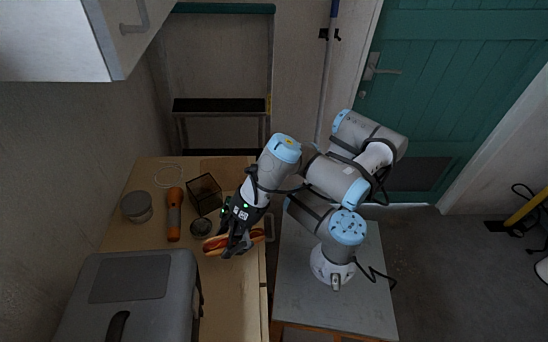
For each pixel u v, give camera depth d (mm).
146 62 1066
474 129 1512
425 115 1435
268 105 1117
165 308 456
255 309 626
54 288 562
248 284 665
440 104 1390
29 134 500
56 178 567
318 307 721
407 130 1501
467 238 1781
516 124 1378
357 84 1186
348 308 721
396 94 1341
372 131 649
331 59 1108
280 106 1256
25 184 490
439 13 1075
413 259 1668
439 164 1690
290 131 1358
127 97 899
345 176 504
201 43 1046
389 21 1088
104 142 755
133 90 946
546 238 1751
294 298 735
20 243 480
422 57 1215
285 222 904
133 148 944
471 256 1693
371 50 1167
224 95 1206
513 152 1511
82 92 657
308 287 757
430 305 1485
